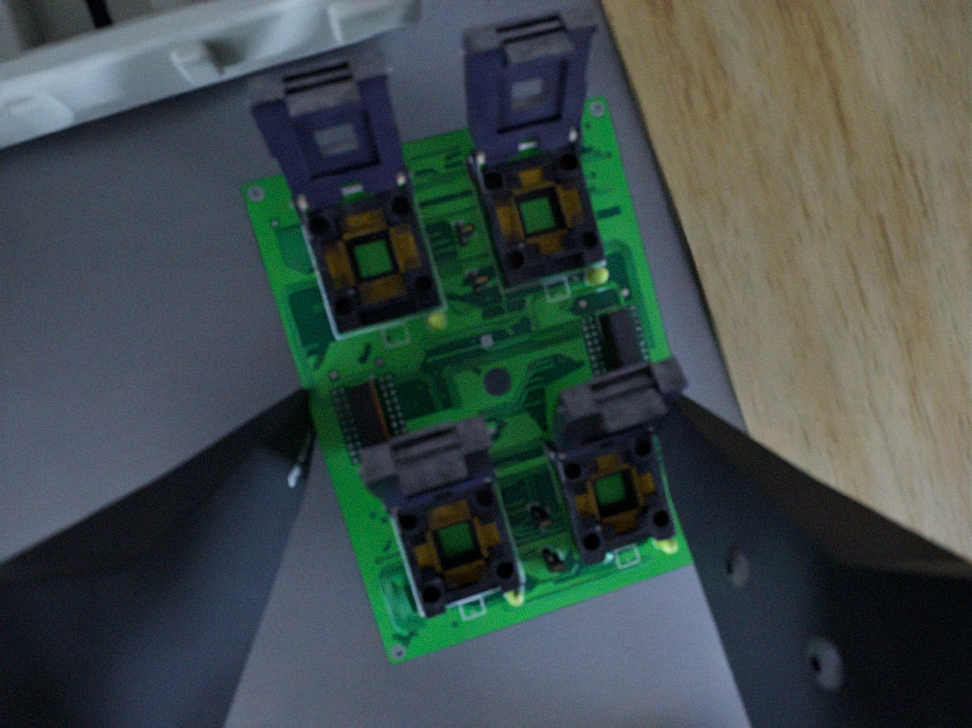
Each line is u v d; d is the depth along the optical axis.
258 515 0.102
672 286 0.142
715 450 0.100
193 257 0.128
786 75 0.140
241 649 0.099
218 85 0.126
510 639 0.142
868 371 0.147
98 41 0.092
